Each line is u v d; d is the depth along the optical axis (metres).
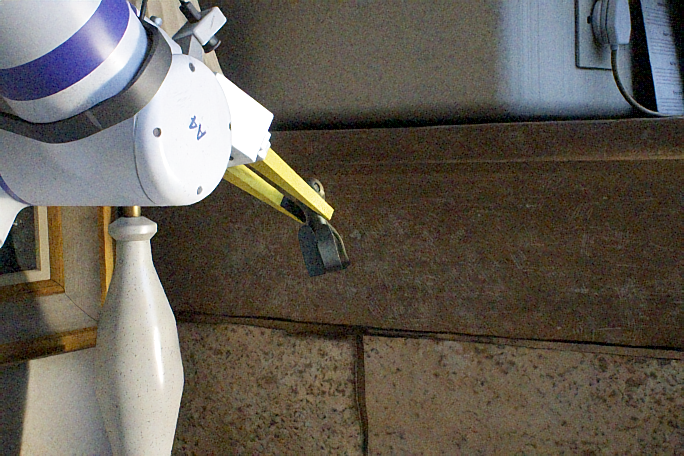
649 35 1.392
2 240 0.855
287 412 1.379
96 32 0.716
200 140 0.790
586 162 1.119
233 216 1.389
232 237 1.392
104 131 0.750
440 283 1.239
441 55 1.194
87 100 0.732
